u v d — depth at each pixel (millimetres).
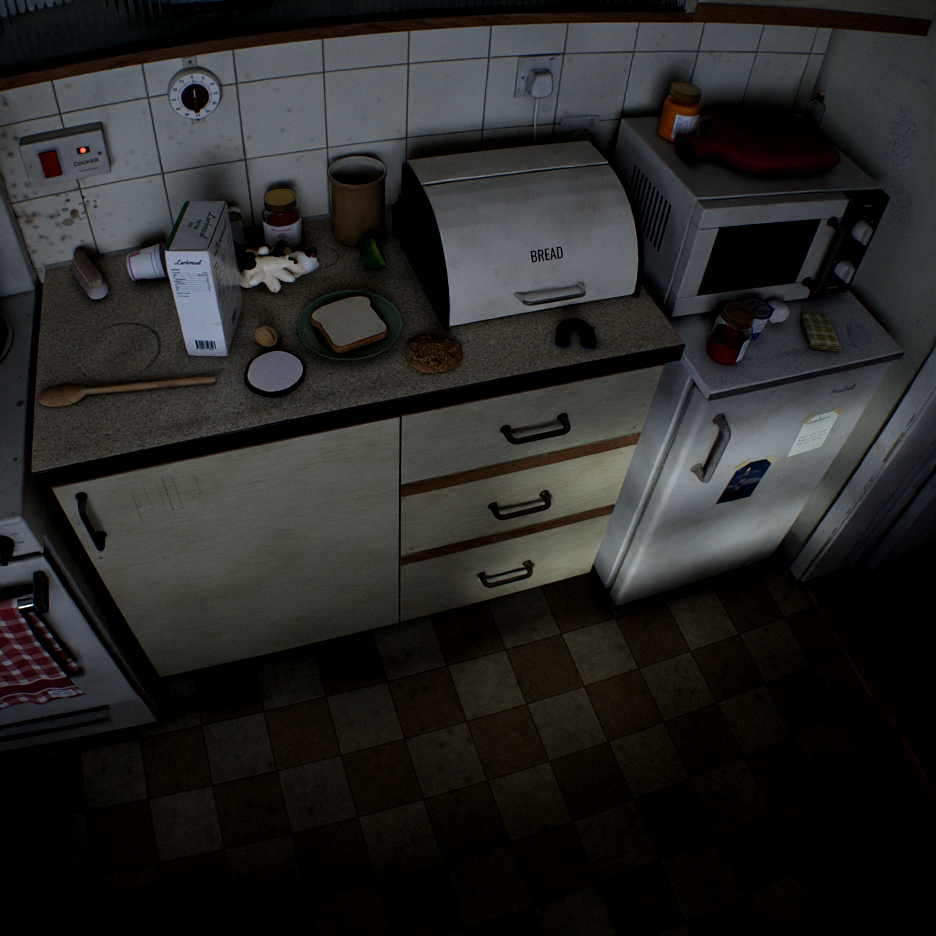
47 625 1285
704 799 1696
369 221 1443
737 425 1494
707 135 1393
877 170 1522
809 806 1679
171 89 1225
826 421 1602
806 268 1479
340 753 1747
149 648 1627
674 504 1656
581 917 1521
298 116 1366
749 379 1401
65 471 1121
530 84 1419
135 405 1199
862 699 1860
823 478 1930
